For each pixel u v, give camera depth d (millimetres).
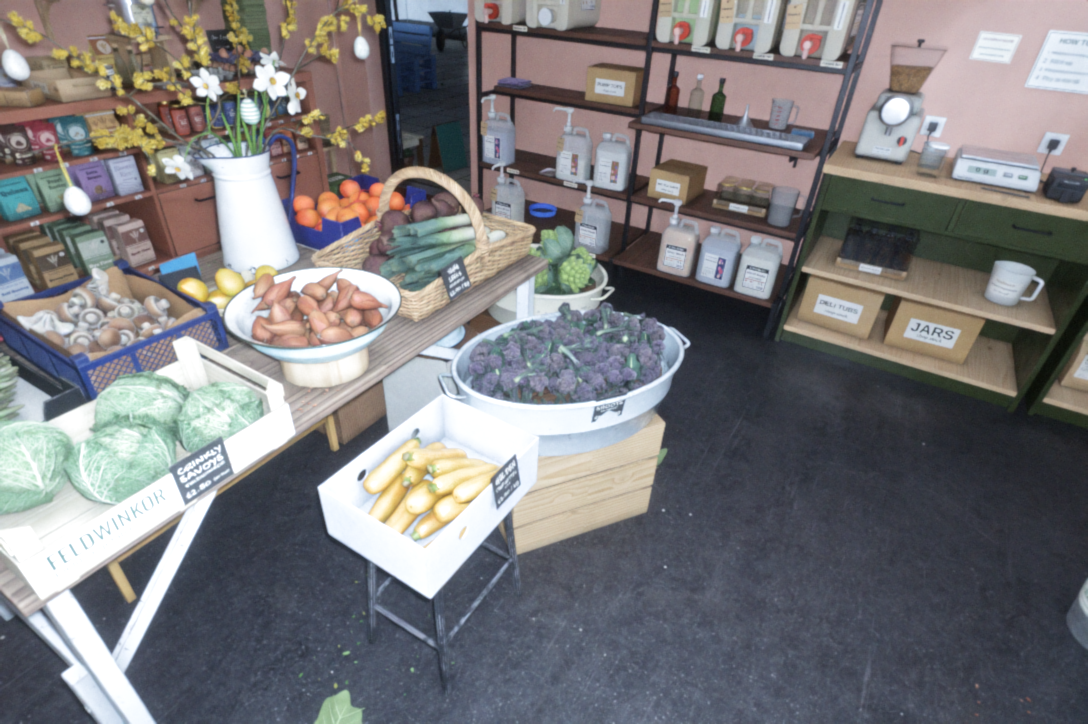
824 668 1631
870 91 2806
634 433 1787
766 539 1993
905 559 1952
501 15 3148
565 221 3756
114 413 1053
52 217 2656
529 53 3587
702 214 3076
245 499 2026
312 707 1483
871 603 1808
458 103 7595
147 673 1532
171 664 1554
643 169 3555
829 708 1542
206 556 1831
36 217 2636
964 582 1888
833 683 1597
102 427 1053
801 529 2036
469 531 1276
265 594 1734
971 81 2603
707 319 3226
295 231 1937
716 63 3089
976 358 2832
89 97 2655
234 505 2002
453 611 1718
